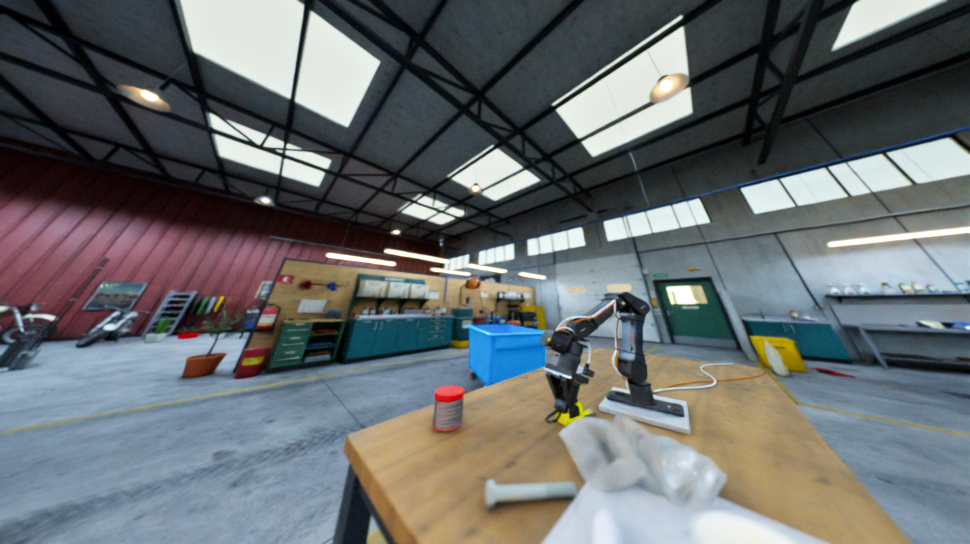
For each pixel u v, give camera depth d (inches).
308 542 32.52
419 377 108.31
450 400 21.11
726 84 166.98
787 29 114.62
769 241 189.02
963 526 35.37
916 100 161.18
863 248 157.28
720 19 129.36
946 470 47.61
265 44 144.31
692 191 238.34
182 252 280.06
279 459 50.05
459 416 21.19
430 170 274.23
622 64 149.48
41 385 95.21
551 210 364.83
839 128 181.90
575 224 325.27
